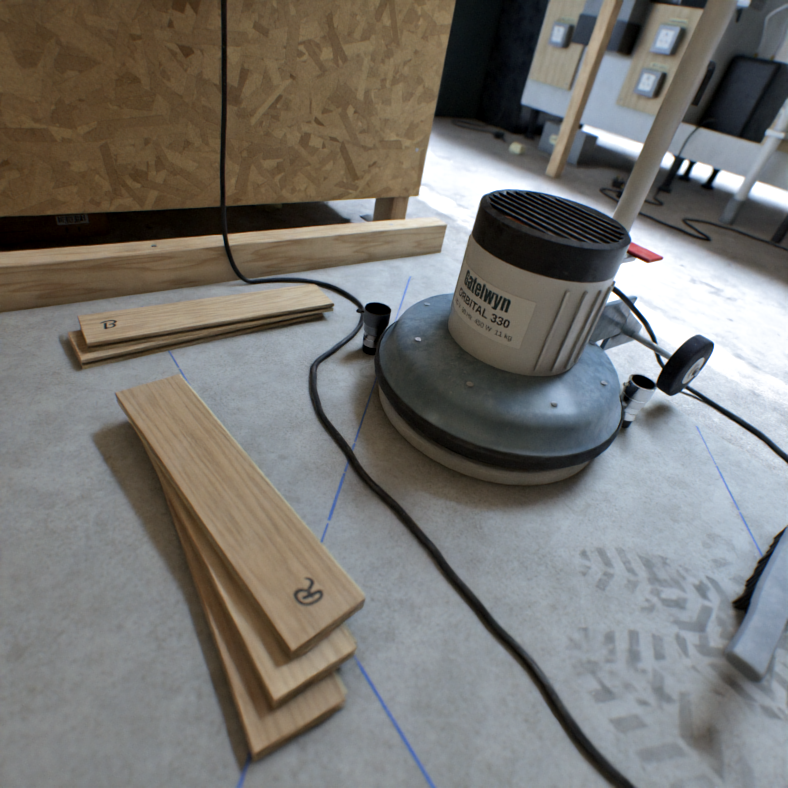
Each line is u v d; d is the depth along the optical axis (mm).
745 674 397
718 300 1219
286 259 910
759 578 512
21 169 685
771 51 2073
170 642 397
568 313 537
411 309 689
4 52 614
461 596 472
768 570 490
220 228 1042
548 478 599
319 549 435
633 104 2068
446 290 987
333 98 878
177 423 523
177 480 466
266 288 870
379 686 398
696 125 2066
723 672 458
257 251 866
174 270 799
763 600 451
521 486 600
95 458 524
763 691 450
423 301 712
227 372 673
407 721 382
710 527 600
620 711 415
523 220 516
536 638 452
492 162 1993
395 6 849
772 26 1970
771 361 1000
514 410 548
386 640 428
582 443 577
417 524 530
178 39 702
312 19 786
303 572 416
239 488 472
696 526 598
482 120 2731
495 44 2539
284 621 381
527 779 366
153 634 399
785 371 975
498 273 533
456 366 584
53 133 683
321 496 537
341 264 992
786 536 533
